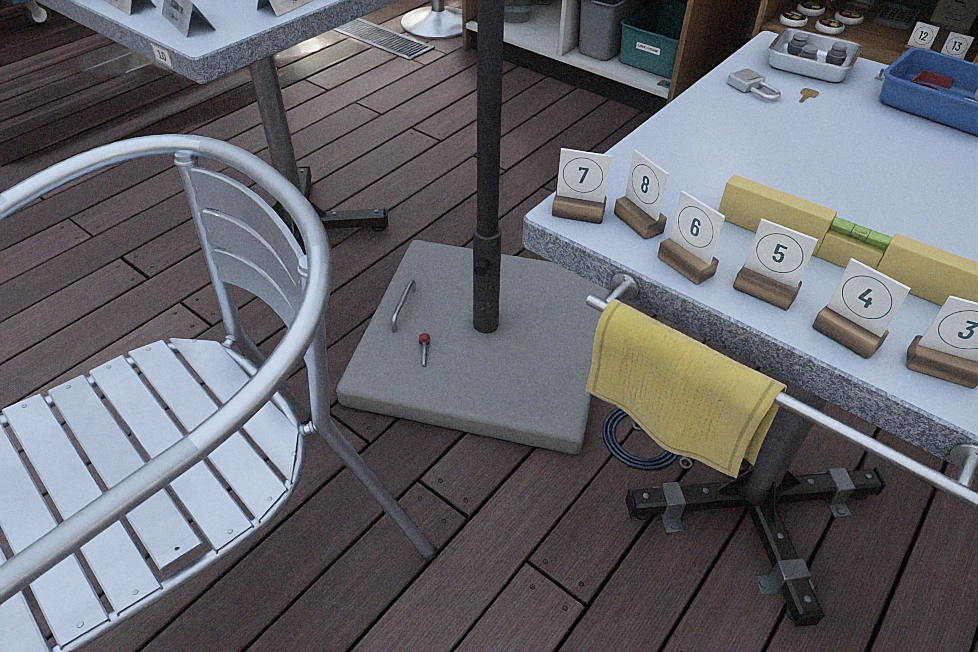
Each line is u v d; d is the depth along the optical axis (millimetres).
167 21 1227
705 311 737
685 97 1048
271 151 1778
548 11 2819
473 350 1590
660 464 1449
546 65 2639
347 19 1330
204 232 1011
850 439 643
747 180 808
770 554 1283
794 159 931
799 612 1193
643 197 804
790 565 1243
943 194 878
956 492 603
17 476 941
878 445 633
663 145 953
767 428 729
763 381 676
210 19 1234
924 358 658
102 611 812
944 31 2013
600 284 815
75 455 975
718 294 746
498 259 1484
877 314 665
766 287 726
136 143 951
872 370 673
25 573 605
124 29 1219
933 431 643
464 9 2702
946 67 1055
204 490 943
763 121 1000
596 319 1662
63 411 1022
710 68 2494
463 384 1520
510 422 1452
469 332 1629
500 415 1462
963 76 1046
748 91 1062
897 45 1946
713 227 719
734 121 1000
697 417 740
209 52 1143
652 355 733
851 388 674
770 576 1279
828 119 1005
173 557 837
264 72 1625
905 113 1019
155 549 846
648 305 785
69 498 925
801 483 1364
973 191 883
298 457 979
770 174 906
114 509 629
